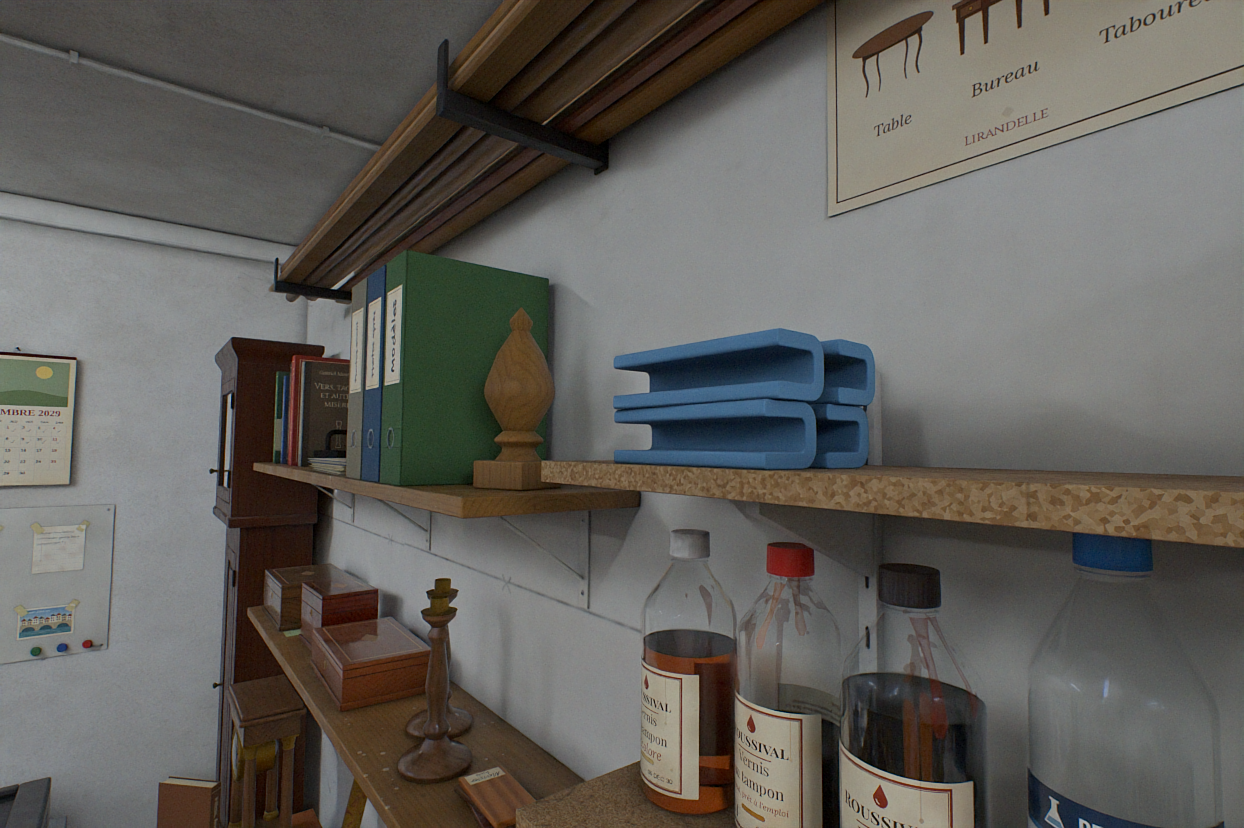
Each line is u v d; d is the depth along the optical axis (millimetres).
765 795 459
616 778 587
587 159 848
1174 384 383
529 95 770
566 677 894
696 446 480
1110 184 413
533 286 932
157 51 1184
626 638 791
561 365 940
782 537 609
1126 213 406
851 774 393
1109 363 409
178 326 2139
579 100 781
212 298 2203
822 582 572
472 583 1149
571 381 916
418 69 1235
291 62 1215
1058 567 427
